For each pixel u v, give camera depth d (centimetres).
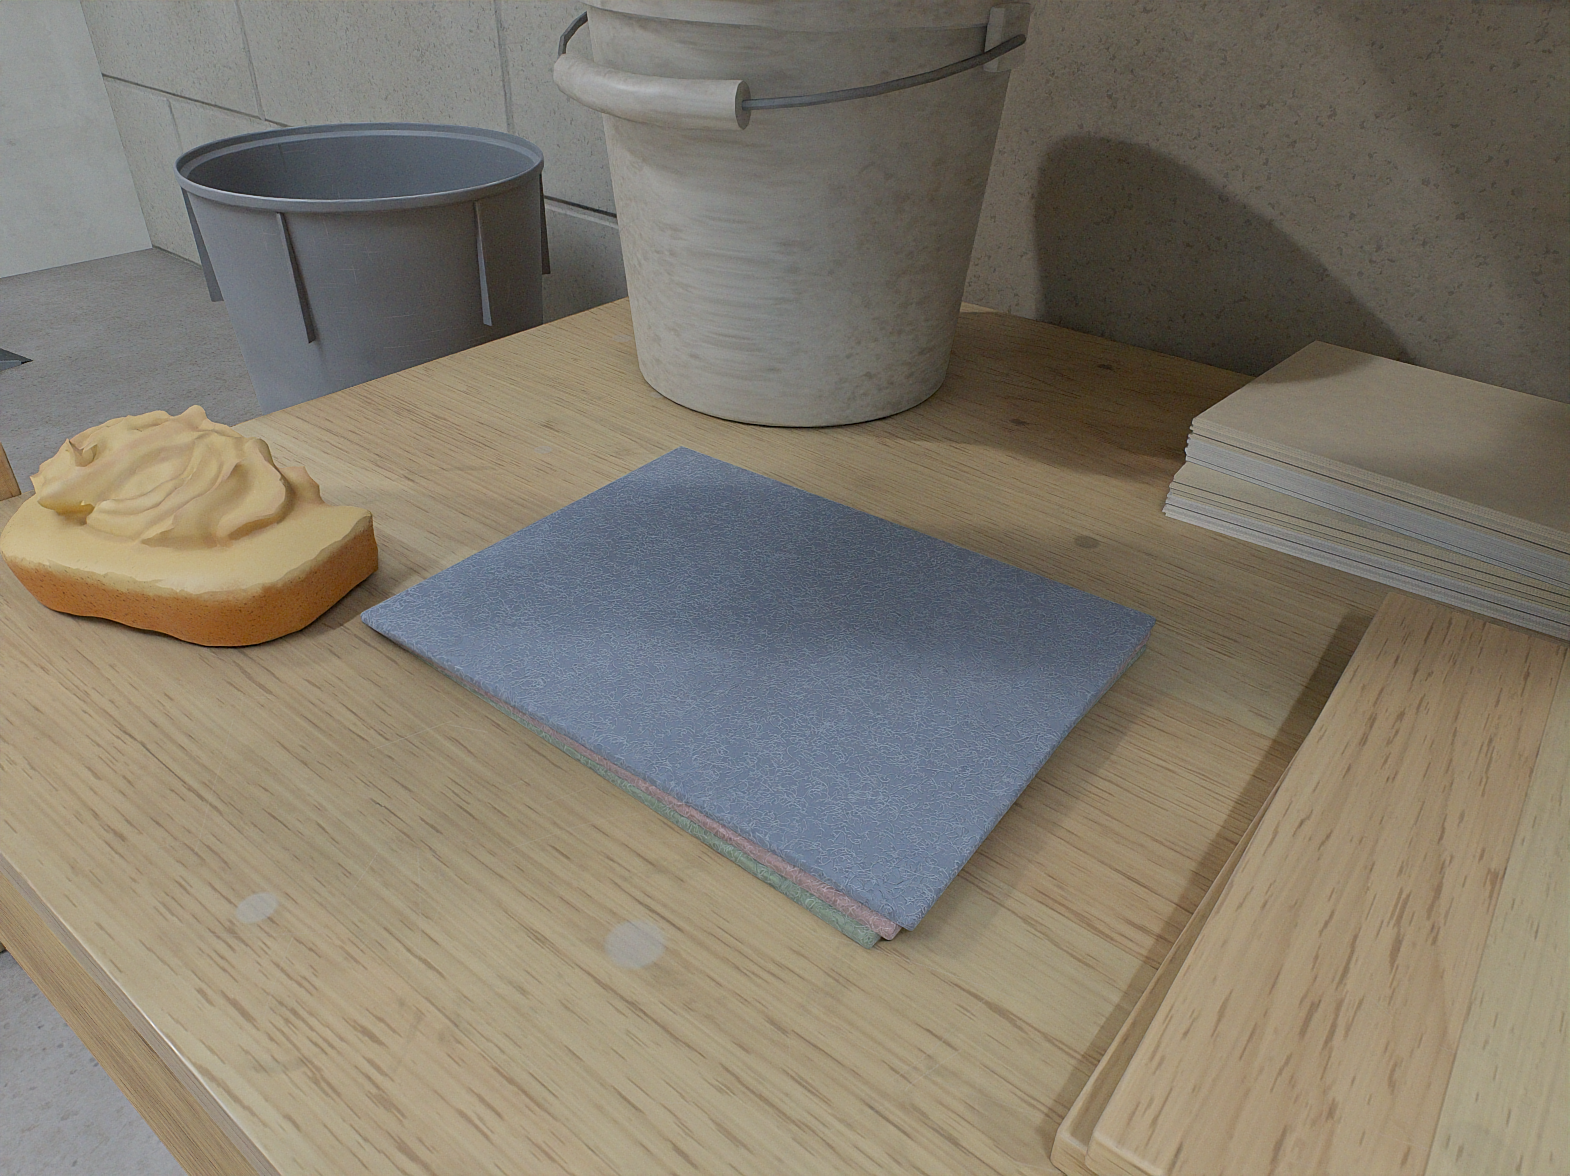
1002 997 27.1
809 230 47.9
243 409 105.8
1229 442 46.0
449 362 60.1
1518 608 41.1
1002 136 66.3
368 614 38.0
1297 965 25.3
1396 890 27.2
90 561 37.0
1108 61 60.8
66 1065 48.9
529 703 34.2
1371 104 54.0
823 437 53.5
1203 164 59.9
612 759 32.5
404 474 49.2
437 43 94.9
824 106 44.8
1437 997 24.7
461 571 40.4
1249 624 40.9
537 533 42.9
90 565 36.9
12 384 109.1
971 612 39.0
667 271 51.5
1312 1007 24.3
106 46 131.9
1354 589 43.1
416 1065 25.3
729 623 38.1
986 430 54.6
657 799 31.9
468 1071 25.2
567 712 33.9
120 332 121.4
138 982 27.0
